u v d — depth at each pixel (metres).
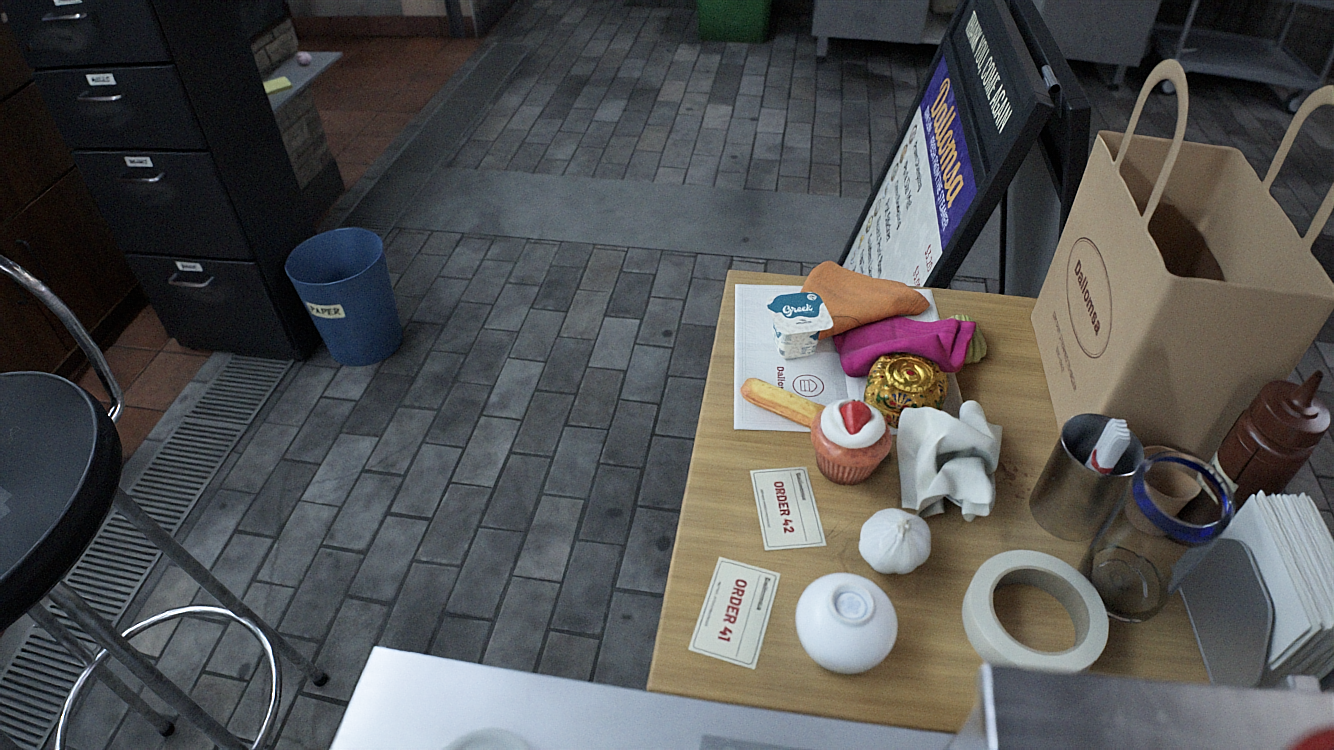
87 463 0.704
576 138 2.826
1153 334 0.603
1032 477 0.730
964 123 1.116
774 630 0.622
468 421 1.830
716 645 0.612
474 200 2.525
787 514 0.701
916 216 1.262
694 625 0.626
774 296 0.840
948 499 0.713
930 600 0.640
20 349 1.726
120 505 0.888
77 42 1.369
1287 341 0.585
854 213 2.453
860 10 3.071
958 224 1.056
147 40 1.351
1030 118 0.891
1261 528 0.548
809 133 2.841
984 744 0.293
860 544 0.650
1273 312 0.569
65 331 1.859
